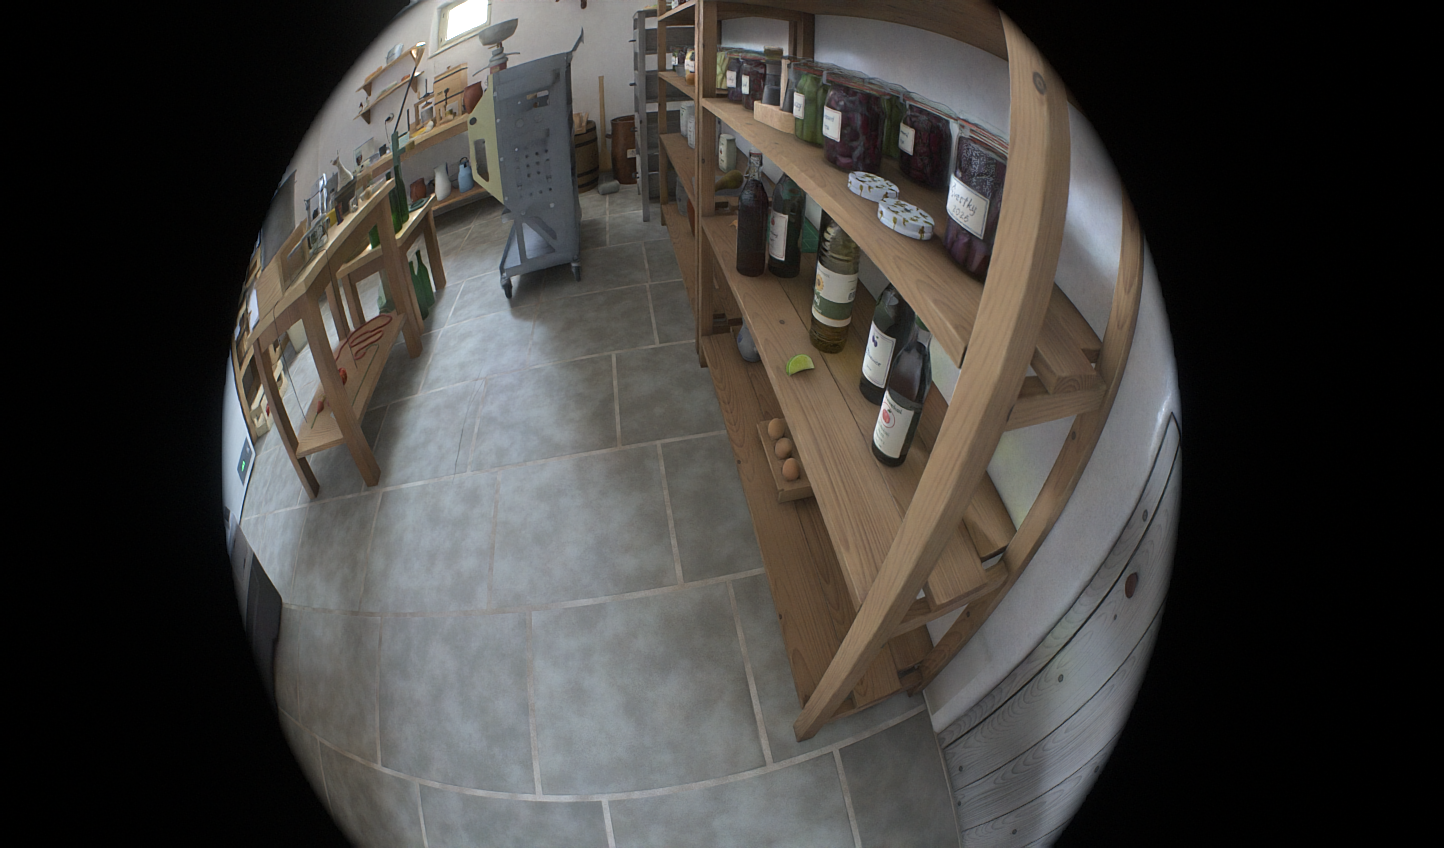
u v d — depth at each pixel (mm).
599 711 926
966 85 476
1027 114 152
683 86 1271
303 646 848
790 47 1017
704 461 1380
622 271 2113
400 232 1533
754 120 801
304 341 1999
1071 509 466
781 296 992
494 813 730
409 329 1656
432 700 882
